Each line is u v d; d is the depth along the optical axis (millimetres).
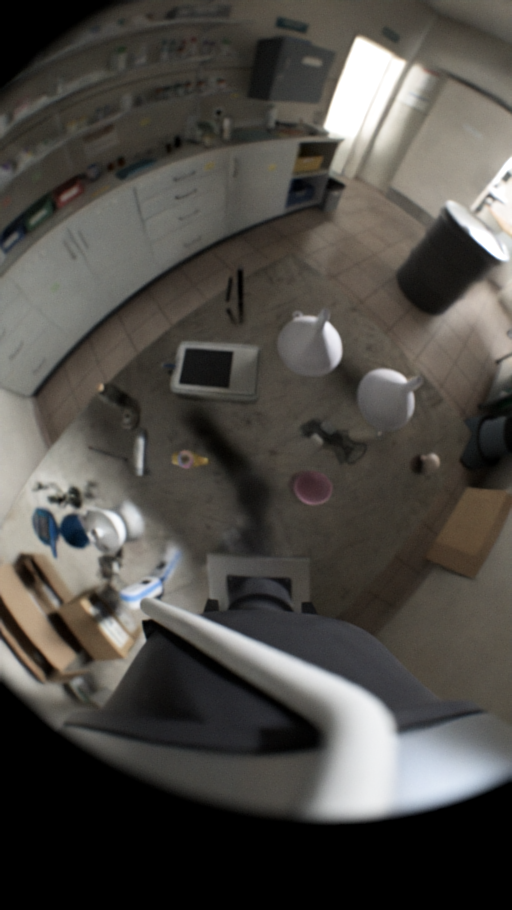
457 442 590
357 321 623
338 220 2154
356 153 2245
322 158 1527
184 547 354
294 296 600
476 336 2127
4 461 385
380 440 536
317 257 1878
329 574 409
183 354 455
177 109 621
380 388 521
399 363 616
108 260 892
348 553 435
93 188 562
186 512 382
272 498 439
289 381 526
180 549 350
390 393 505
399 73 991
